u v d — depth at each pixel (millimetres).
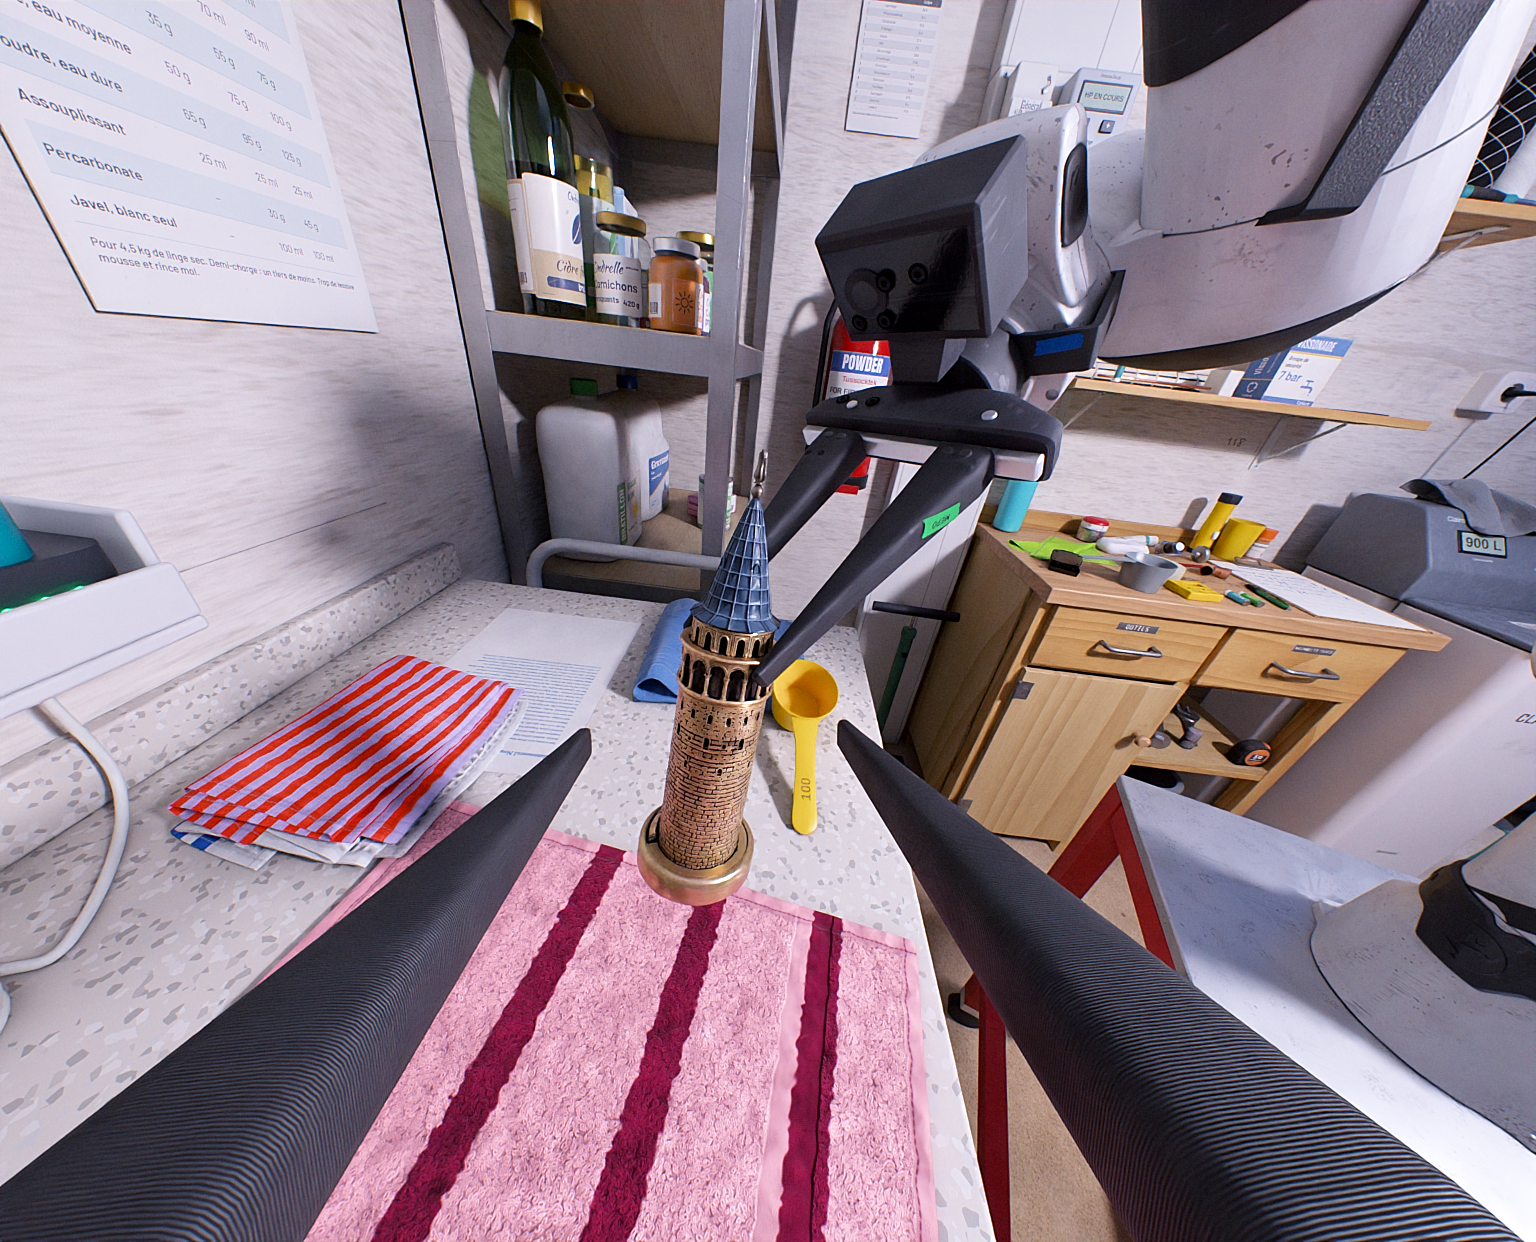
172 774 317
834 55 857
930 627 1383
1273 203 168
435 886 73
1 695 203
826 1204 182
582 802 332
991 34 831
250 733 354
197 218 310
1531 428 1078
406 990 59
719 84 699
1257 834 547
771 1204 180
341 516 445
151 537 311
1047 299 193
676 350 565
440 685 383
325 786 293
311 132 372
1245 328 198
